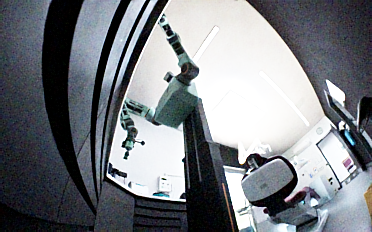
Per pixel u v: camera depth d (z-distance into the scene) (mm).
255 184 1149
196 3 1606
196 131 747
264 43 2056
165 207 1271
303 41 1371
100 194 756
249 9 1672
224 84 2553
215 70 2353
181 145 2920
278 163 1062
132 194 1157
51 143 82
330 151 4370
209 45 2054
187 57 842
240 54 2184
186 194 562
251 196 1180
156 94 2550
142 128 2640
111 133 578
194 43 2015
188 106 820
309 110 3355
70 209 138
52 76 84
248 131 3555
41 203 52
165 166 2291
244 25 1852
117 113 508
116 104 471
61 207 100
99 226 581
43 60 65
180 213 1296
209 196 444
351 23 349
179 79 850
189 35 1924
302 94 2900
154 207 1206
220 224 348
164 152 2518
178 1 1564
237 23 1831
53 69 80
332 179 2370
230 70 2373
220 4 1628
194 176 577
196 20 1779
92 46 108
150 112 1030
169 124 900
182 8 1641
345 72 896
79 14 59
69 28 62
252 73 2441
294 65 2353
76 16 58
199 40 1989
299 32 1258
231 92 2322
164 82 2409
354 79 774
